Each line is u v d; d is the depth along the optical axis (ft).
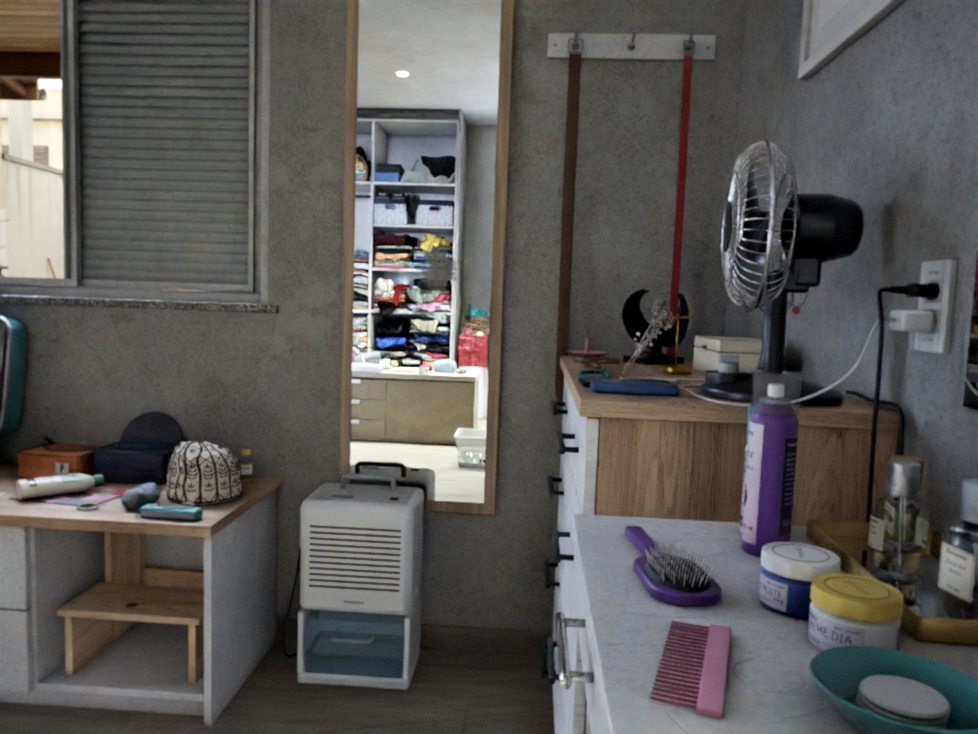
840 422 3.551
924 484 3.373
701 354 5.345
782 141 5.557
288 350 7.311
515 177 7.024
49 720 6.022
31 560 5.996
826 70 4.747
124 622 7.006
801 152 5.142
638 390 3.875
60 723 5.986
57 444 7.394
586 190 6.992
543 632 7.371
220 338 7.345
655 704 1.769
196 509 5.890
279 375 7.339
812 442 3.606
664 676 1.884
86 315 7.413
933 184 3.401
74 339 7.443
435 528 7.372
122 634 6.986
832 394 3.736
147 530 5.802
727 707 1.766
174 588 6.665
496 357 7.114
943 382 3.252
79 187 7.433
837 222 3.700
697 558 2.803
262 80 7.140
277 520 7.427
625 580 2.554
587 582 2.524
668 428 3.646
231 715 6.185
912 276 3.557
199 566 7.507
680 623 2.206
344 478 6.998
